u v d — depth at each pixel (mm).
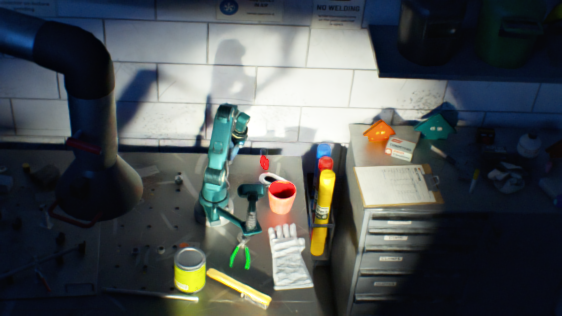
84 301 2901
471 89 3589
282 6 3273
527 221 3387
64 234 3085
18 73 3414
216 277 2980
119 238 3134
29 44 2294
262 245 3162
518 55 3142
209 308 2919
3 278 2907
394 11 3319
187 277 2908
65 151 3477
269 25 3331
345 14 3312
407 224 3362
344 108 3619
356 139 3584
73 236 3116
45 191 3292
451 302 3656
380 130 3551
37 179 3289
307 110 3615
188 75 3465
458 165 3505
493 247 3435
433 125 3576
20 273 2965
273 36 3364
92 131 2410
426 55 3120
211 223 3111
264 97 3558
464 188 3400
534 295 3693
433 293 3648
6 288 2911
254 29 3338
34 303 2878
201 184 3388
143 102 3544
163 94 3520
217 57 3415
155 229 3182
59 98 3514
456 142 3620
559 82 3170
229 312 2912
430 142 3606
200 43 3367
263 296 2926
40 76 3430
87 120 2382
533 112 3696
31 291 2909
